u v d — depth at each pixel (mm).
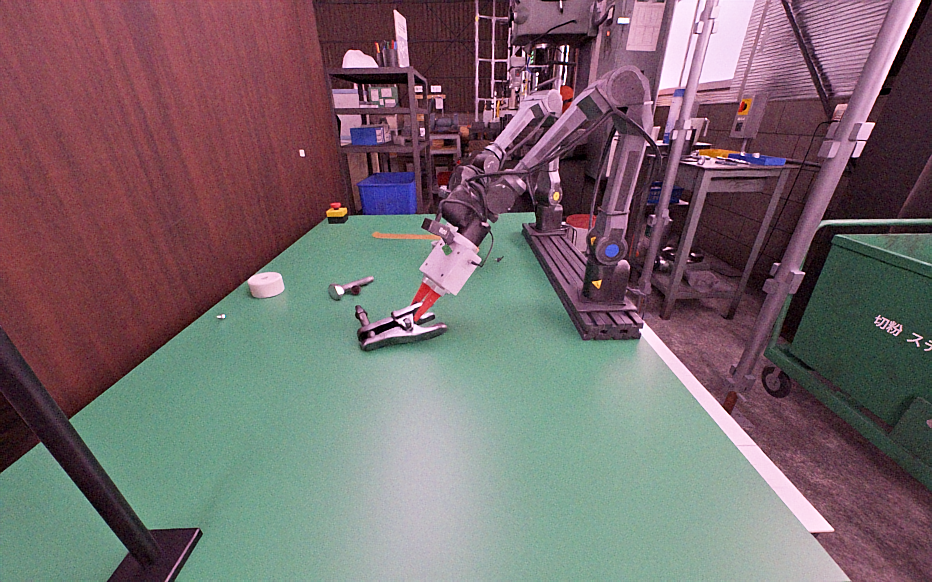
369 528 396
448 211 693
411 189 2196
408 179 2635
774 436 1357
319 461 473
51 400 268
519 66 5394
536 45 3229
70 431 280
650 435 506
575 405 560
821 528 394
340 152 2005
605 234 696
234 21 1099
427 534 389
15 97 565
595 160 3044
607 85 579
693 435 506
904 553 994
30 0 585
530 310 834
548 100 1017
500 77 11143
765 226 1872
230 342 727
